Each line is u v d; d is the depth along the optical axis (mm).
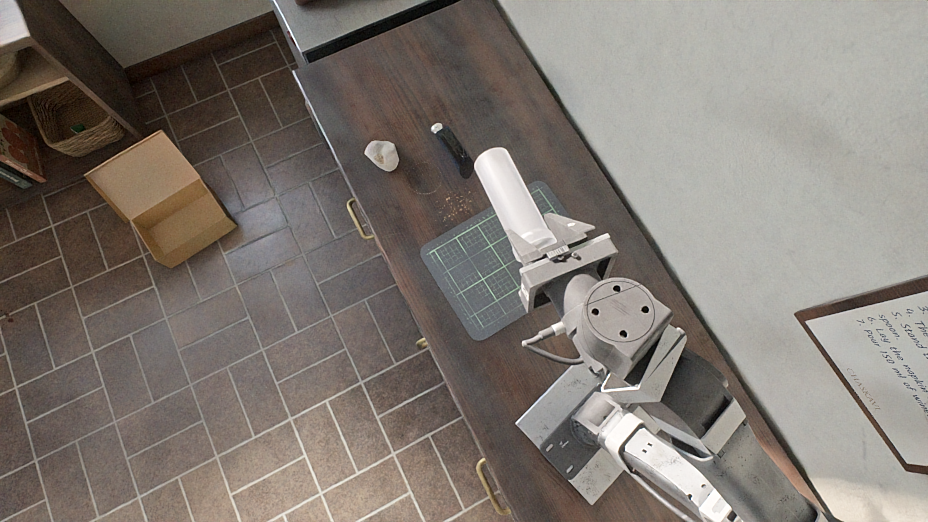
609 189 1037
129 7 1830
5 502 1666
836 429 781
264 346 1813
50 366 1786
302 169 2006
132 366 1789
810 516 476
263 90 2103
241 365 1794
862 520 824
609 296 424
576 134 1071
